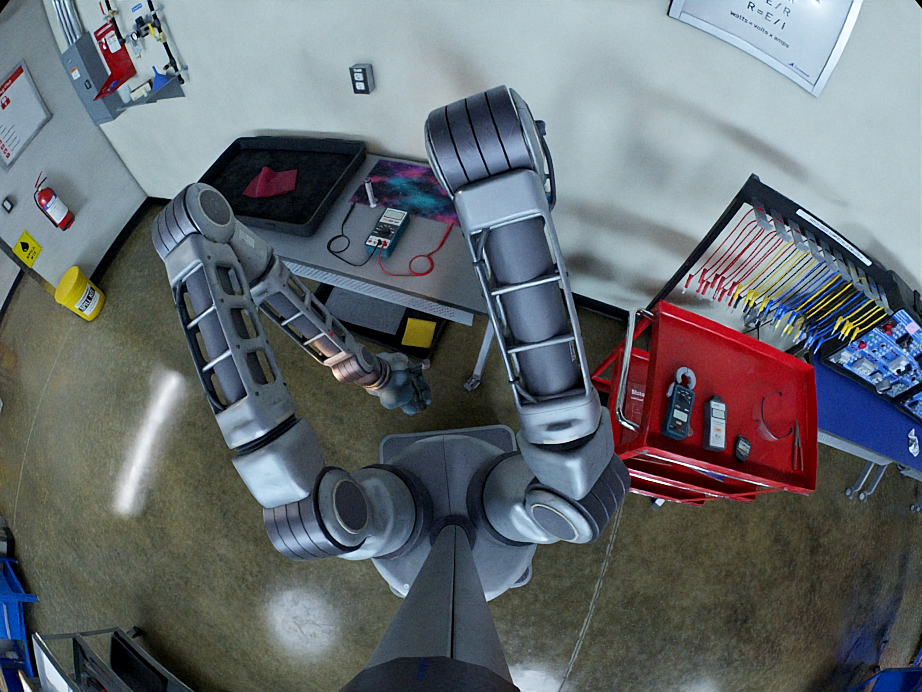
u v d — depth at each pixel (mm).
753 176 544
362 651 1254
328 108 1247
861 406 954
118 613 1129
